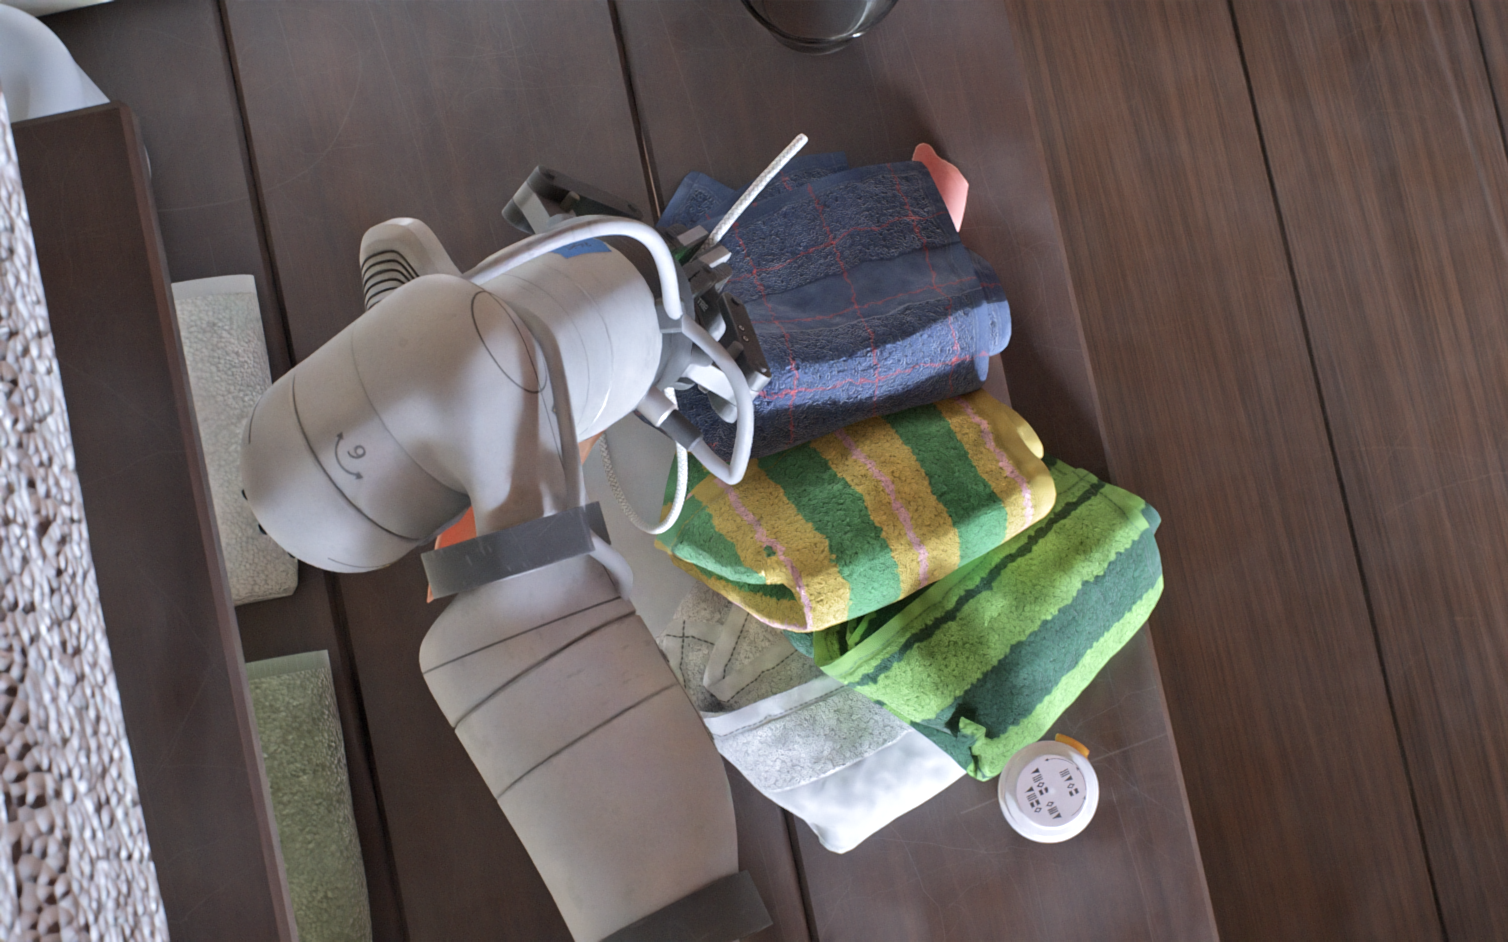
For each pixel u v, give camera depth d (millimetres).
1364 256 2449
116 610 1063
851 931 1546
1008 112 1587
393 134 1587
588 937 1057
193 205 1584
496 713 1057
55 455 700
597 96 1589
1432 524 2428
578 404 1170
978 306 1520
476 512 1056
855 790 1513
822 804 1510
